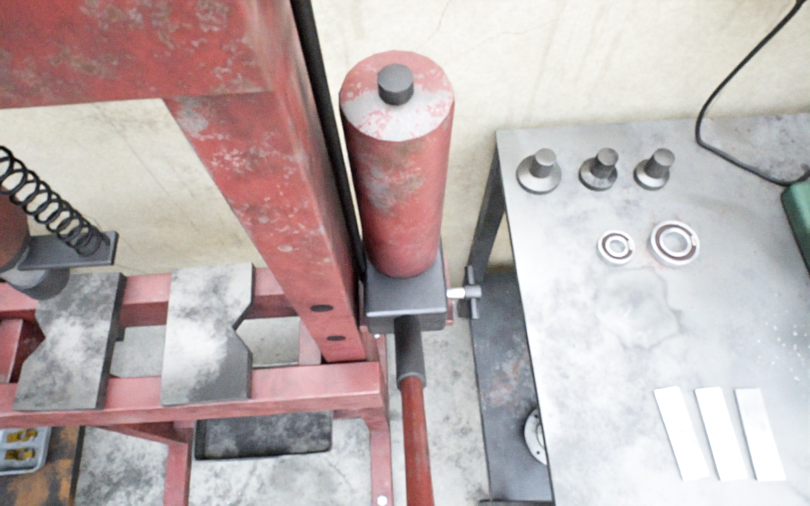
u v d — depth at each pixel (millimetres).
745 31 697
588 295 690
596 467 606
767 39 611
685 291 690
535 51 711
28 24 162
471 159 928
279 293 699
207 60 180
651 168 728
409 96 318
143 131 812
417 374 434
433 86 325
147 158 874
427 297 502
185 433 1336
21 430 1242
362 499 1325
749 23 685
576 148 783
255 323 1514
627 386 642
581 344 664
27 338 727
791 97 826
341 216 450
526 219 737
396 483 1339
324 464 1360
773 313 676
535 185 743
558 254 714
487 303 1265
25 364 644
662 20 674
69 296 680
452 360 1461
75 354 649
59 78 182
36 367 642
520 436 1142
